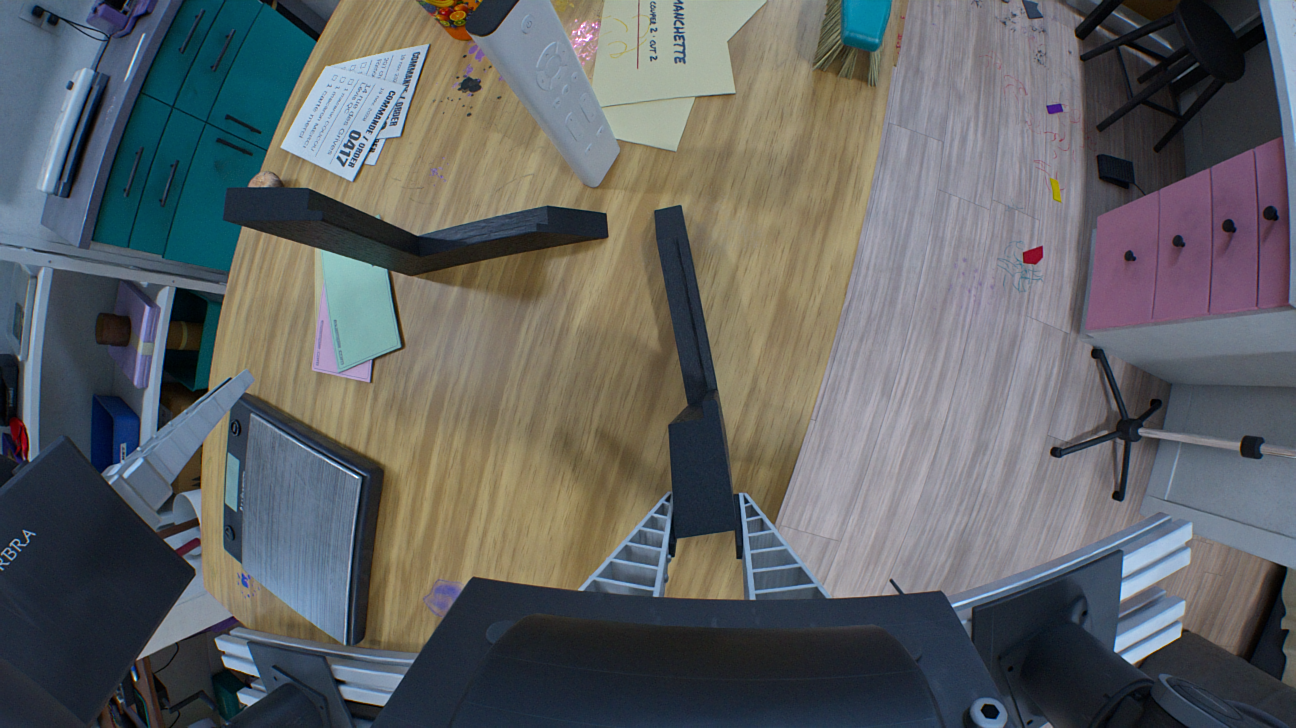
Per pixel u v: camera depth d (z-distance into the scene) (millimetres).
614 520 320
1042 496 1071
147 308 859
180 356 1198
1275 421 590
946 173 1120
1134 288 795
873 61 269
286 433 331
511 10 150
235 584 382
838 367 1163
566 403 326
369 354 345
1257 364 573
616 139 323
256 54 826
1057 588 232
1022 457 1084
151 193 699
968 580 1099
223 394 143
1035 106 1072
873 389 1149
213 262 950
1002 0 1076
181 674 1253
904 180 1138
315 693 307
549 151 330
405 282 346
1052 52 1053
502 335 333
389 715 50
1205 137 869
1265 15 326
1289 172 340
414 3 355
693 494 149
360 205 355
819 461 1166
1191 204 609
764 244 308
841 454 1159
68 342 777
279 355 367
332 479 320
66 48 508
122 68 540
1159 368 931
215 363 384
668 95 316
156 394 916
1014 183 1089
